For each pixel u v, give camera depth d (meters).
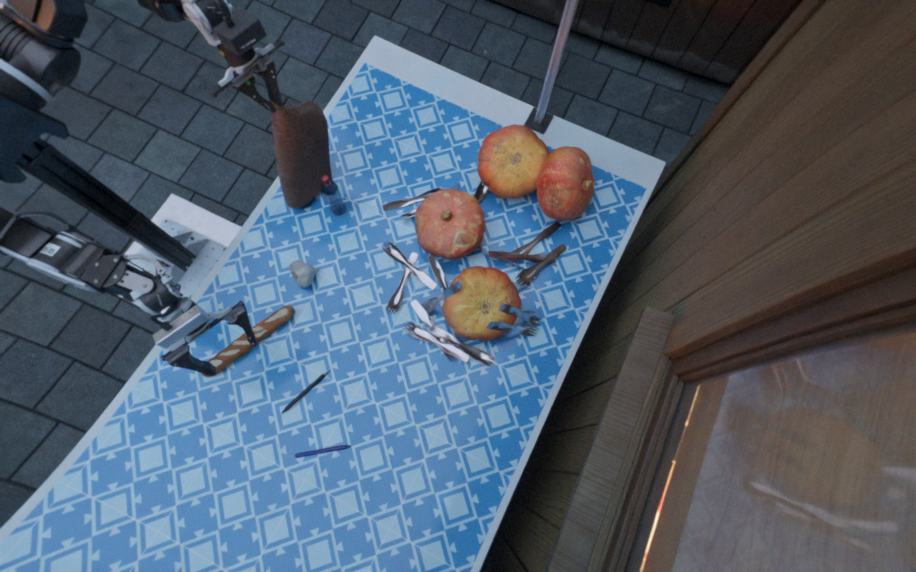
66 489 1.165
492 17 2.572
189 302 0.989
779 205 0.774
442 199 1.261
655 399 0.894
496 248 1.334
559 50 1.186
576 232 1.348
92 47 2.495
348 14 2.572
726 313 0.730
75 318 2.118
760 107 1.109
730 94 1.387
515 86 2.458
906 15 0.754
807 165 0.760
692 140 1.587
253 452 1.183
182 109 2.406
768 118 1.022
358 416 1.207
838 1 1.023
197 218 1.731
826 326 0.550
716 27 2.201
